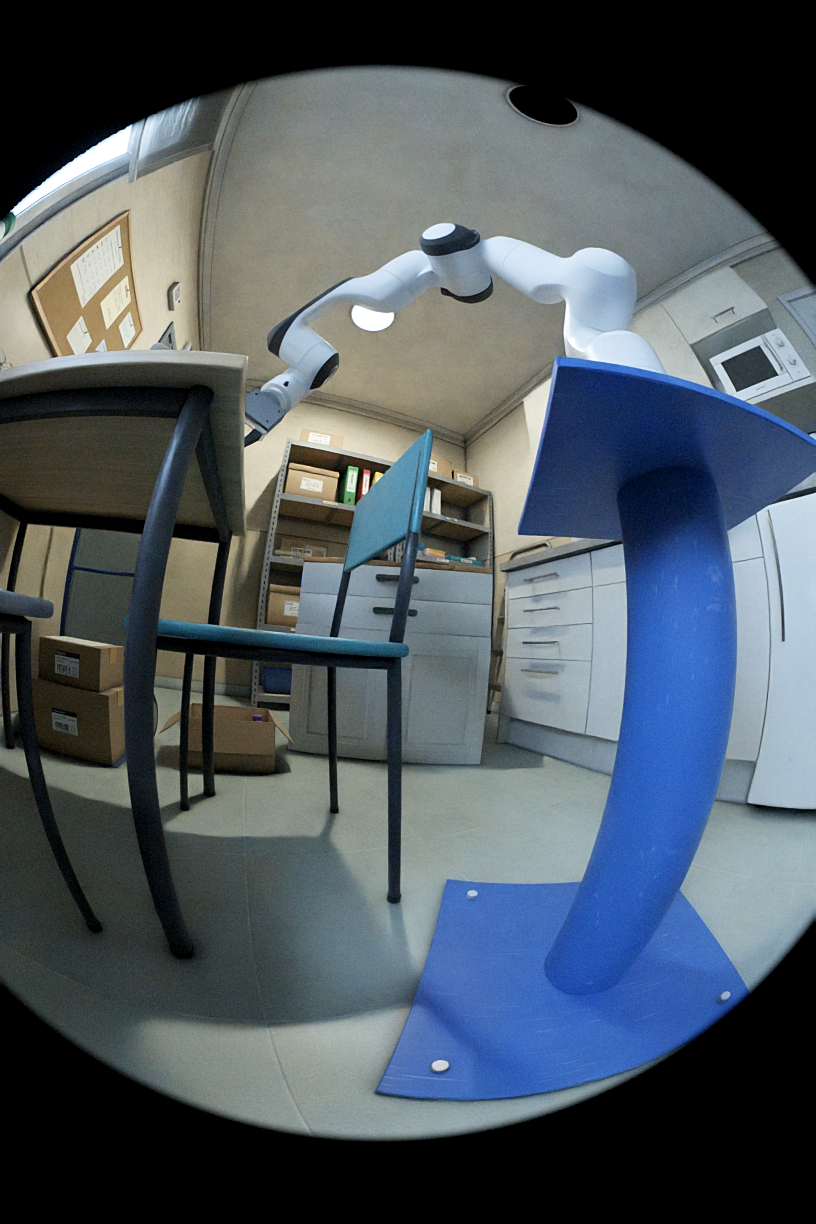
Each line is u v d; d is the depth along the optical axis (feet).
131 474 1.600
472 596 4.241
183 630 1.154
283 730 3.516
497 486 8.677
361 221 3.210
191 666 2.182
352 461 7.825
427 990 0.682
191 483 1.794
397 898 1.372
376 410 9.307
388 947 1.001
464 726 4.032
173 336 4.189
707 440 0.546
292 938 0.997
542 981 0.616
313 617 4.282
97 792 1.763
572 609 3.981
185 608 7.029
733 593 0.633
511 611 5.145
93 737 2.241
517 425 7.884
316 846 1.927
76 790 1.638
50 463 1.268
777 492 0.550
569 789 2.892
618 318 0.906
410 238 3.582
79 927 0.498
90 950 0.409
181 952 0.665
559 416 0.686
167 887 0.744
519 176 1.653
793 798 0.747
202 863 1.440
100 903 0.737
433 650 4.181
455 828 2.294
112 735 2.378
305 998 0.619
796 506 1.111
